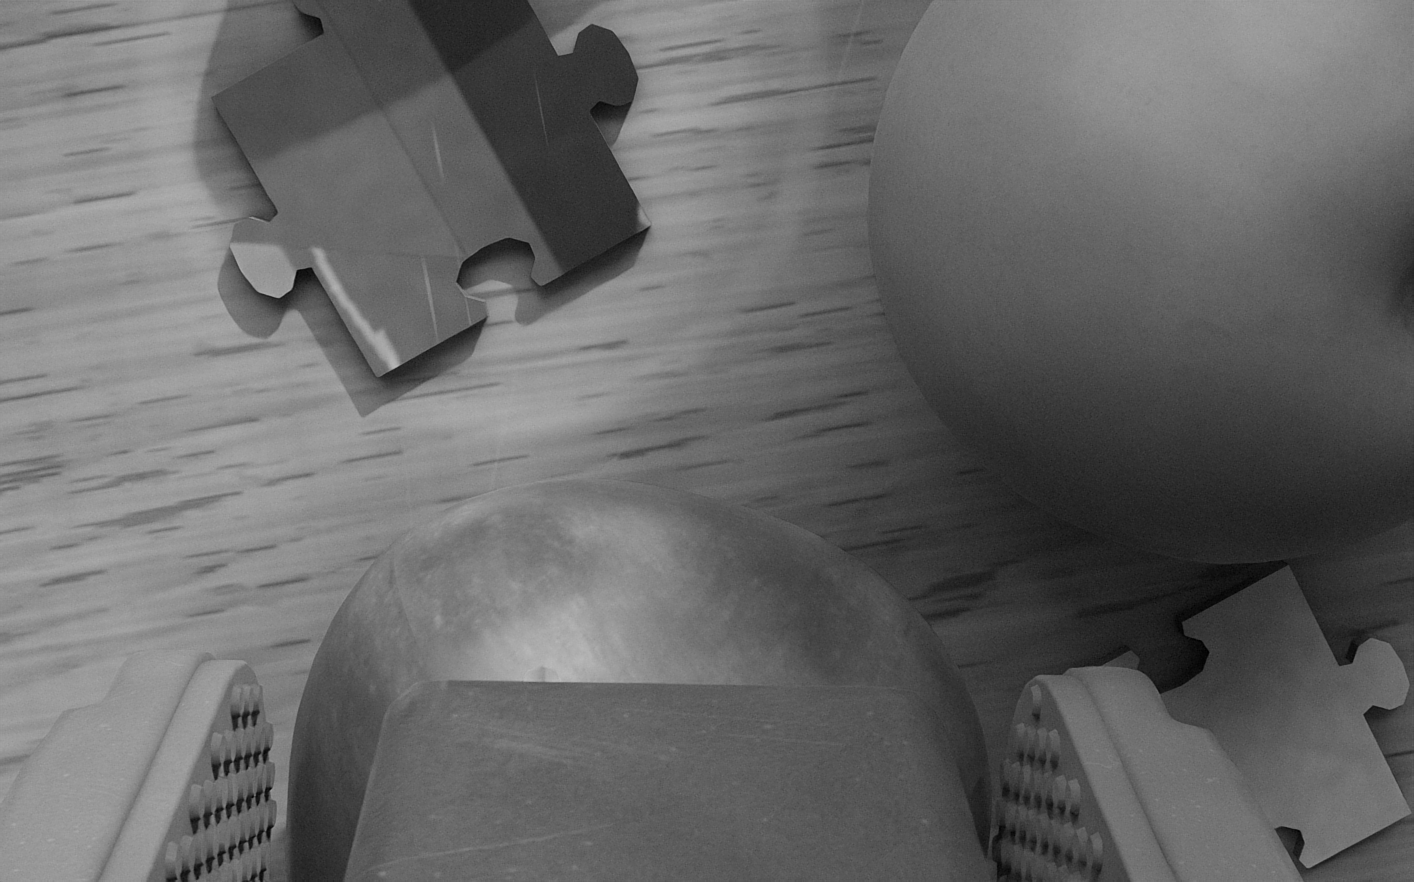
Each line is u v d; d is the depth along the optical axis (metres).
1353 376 0.166
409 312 0.221
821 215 0.224
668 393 0.227
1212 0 0.163
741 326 0.226
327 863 0.181
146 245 0.220
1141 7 0.166
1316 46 0.160
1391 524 0.182
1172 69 0.163
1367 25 0.160
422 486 0.227
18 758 0.229
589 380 0.226
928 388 0.191
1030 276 0.170
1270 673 0.235
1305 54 0.160
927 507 0.231
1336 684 0.236
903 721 0.108
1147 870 0.148
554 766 0.101
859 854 0.095
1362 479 0.172
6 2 0.214
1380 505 0.176
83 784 0.150
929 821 0.098
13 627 0.226
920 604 0.233
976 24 0.177
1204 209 0.161
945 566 0.233
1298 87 0.159
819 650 0.181
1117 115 0.164
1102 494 0.179
